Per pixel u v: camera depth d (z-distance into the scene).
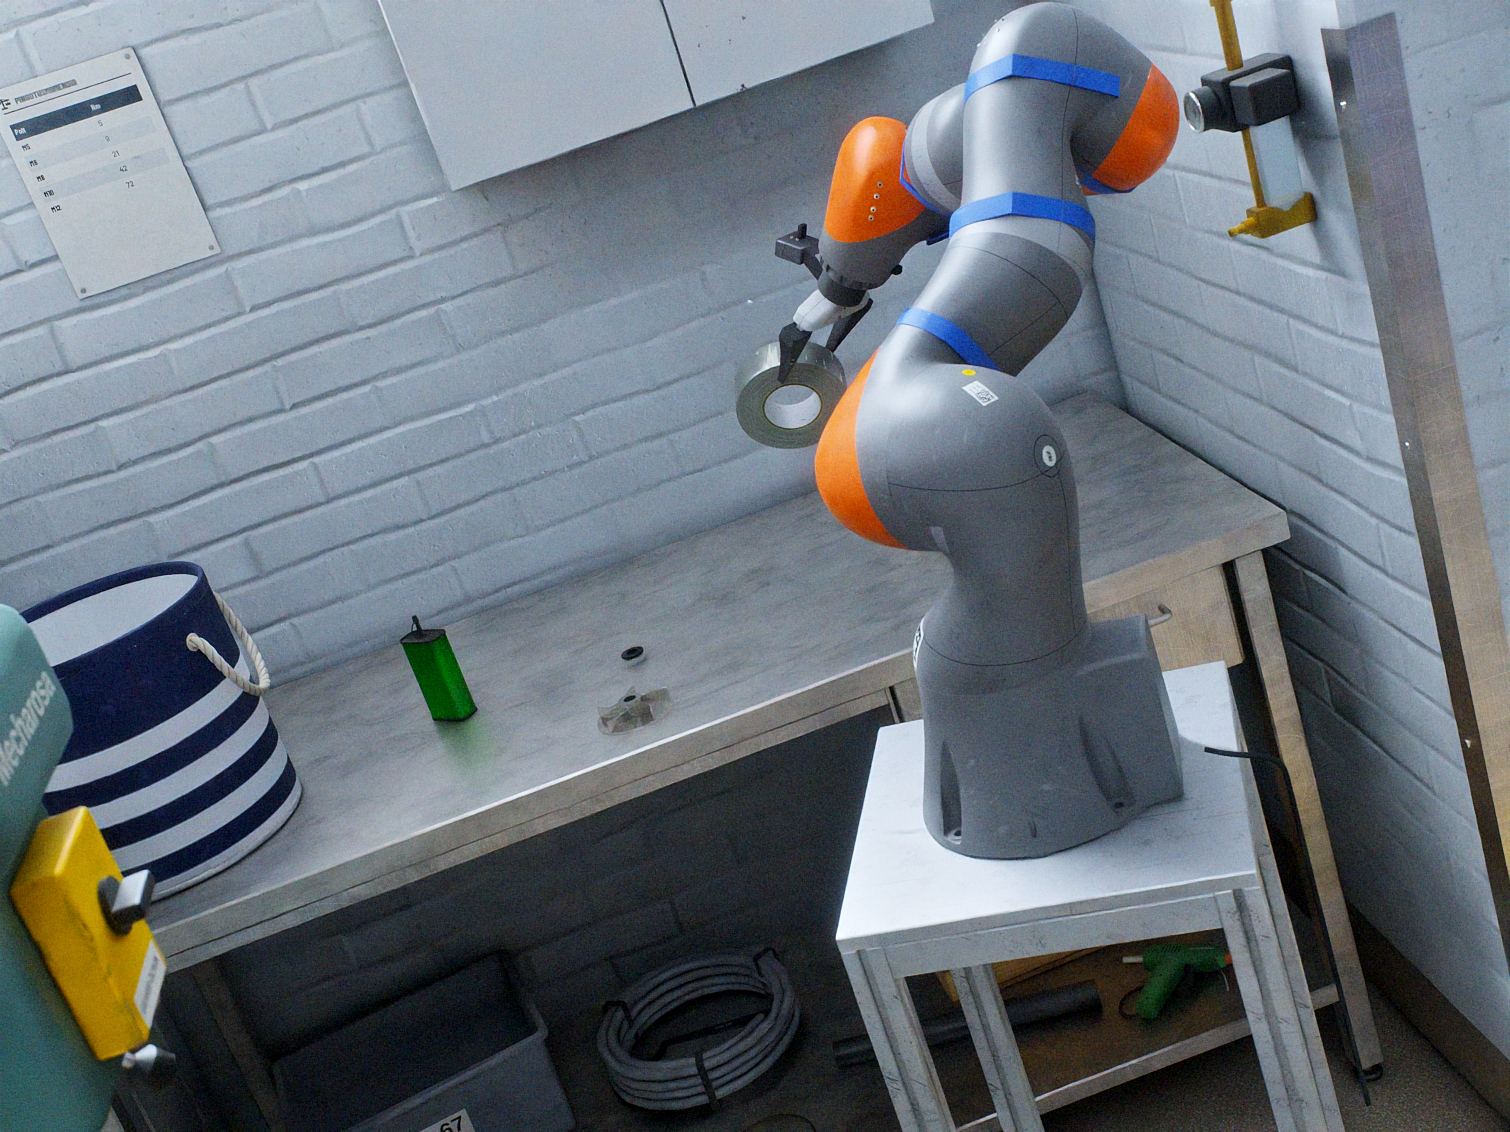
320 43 2.593
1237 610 2.395
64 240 2.609
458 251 2.714
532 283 2.748
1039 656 1.659
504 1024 3.027
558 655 2.611
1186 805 1.696
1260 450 2.455
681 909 3.122
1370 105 1.847
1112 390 2.969
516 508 2.851
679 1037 2.925
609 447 2.848
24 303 2.630
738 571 2.696
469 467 2.818
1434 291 1.922
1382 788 2.471
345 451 2.776
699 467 2.884
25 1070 1.016
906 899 1.696
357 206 2.669
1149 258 2.612
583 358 2.797
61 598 2.454
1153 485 2.505
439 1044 2.994
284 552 2.808
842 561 2.603
